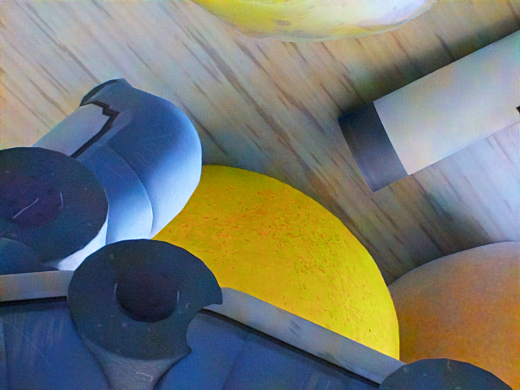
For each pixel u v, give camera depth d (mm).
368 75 294
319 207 280
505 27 295
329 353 124
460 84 287
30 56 268
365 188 319
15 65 268
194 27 273
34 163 144
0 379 119
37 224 139
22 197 140
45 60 269
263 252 257
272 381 121
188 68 280
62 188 142
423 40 291
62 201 141
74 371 121
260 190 270
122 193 146
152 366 121
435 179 323
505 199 334
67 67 272
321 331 126
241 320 124
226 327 123
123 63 275
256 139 299
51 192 141
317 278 260
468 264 313
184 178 153
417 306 308
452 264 316
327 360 123
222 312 124
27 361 120
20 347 120
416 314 306
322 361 122
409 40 290
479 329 297
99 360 121
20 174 143
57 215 140
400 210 327
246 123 295
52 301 123
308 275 259
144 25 270
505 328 296
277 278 256
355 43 287
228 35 277
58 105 278
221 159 300
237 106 291
